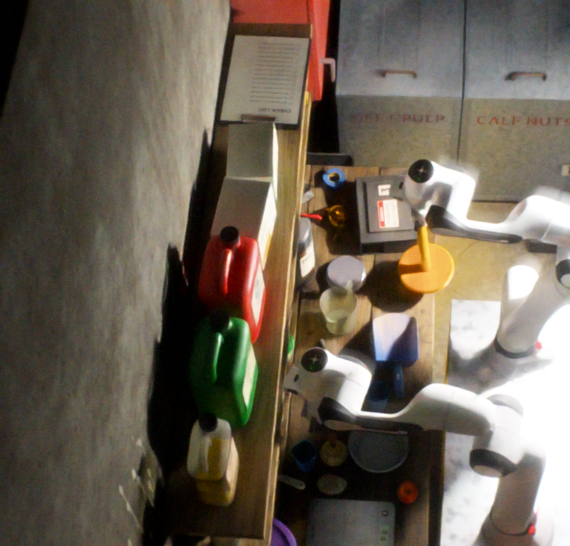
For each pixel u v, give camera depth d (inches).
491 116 177.43
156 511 109.96
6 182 66.65
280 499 142.13
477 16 175.31
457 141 183.26
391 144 185.49
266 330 120.09
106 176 87.93
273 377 117.58
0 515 67.72
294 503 141.75
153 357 106.22
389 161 189.40
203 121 126.29
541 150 183.57
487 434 120.41
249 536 110.26
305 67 135.35
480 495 146.01
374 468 142.89
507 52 173.53
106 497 91.47
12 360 68.77
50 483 76.98
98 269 86.68
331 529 139.17
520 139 181.64
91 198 84.11
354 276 154.27
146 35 98.90
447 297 191.38
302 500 141.85
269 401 116.40
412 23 176.03
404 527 139.38
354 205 160.83
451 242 196.12
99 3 84.28
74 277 80.65
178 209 114.84
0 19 68.79
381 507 139.98
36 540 74.51
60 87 75.93
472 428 118.55
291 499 142.01
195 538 123.10
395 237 154.22
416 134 182.76
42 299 73.89
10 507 69.38
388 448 143.95
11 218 67.69
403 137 183.69
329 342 151.43
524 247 194.66
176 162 113.06
